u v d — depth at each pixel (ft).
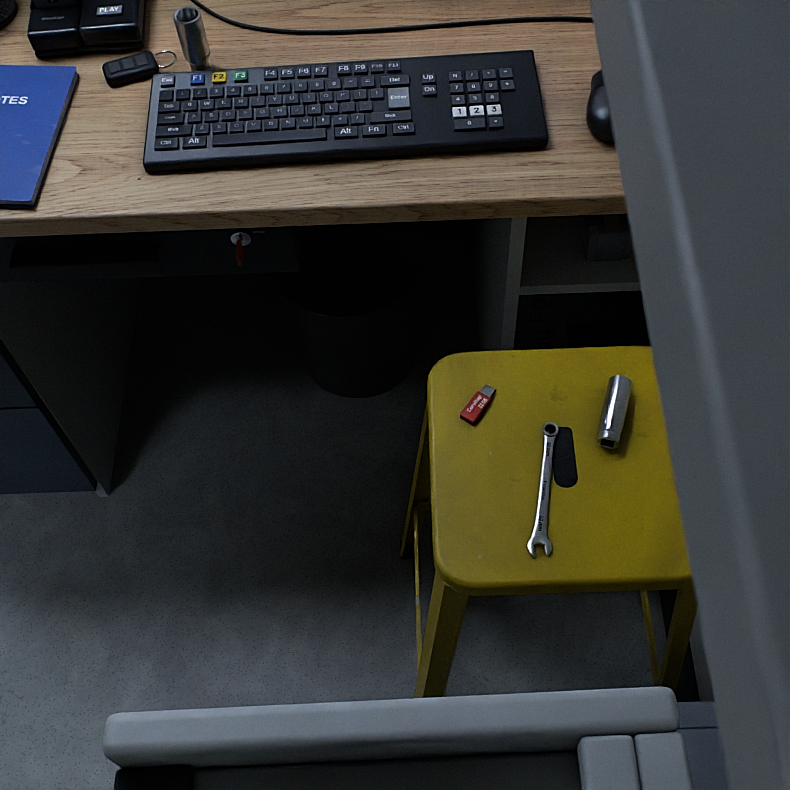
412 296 5.268
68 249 3.730
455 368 3.510
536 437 3.357
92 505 5.652
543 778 2.001
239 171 3.536
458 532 3.188
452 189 3.461
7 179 3.497
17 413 4.735
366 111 3.584
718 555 0.328
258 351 6.162
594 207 3.468
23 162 3.537
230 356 6.149
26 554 5.509
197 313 6.326
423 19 3.927
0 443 4.982
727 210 0.374
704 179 0.382
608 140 3.515
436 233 6.345
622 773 1.883
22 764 4.930
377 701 1.968
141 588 5.386
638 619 5.213
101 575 5.432
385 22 3.925
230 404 5.970
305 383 6.030
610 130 3.478
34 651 5.224
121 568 5.449
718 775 2.599
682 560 3.116
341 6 3.983
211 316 6.311
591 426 3.373
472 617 5.246
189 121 3.579
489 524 3.199
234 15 3.974
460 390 3.462
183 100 3.651
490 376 3.488
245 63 3.827
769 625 0.293
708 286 0.356
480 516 3.214
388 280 6.057
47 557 5.496
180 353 6.172
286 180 3.507
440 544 3.169
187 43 3.643
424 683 3.876
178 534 5.543
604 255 4.155
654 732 1.933
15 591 5.399
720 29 0.426
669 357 0.384
